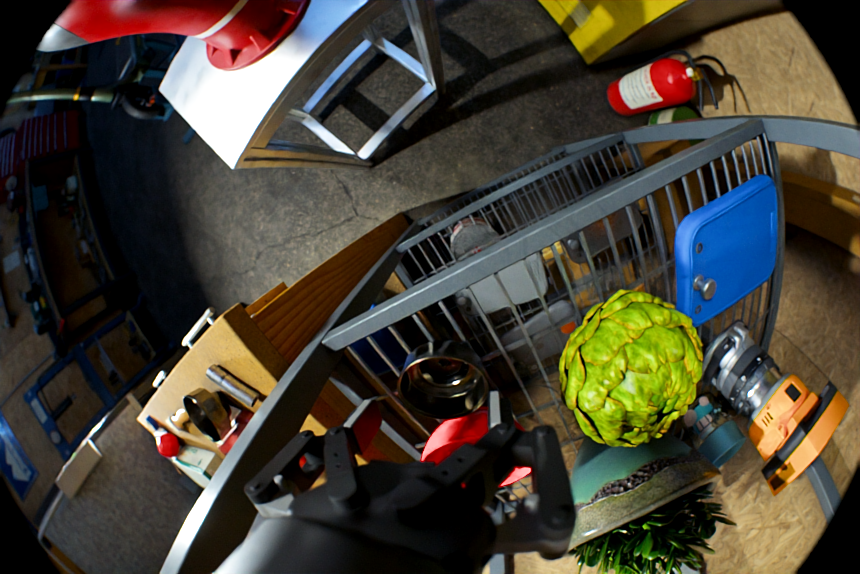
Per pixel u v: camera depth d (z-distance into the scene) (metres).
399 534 0.063
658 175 0.149
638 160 0.422
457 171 0.934
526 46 0.675
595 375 0.152
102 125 0.748
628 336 0.139
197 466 0.327
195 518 0.075
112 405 0.900
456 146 0.893
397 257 0.558
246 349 0.210
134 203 1.072
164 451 0.328
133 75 0.332
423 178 0.957
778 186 0.104
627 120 0.738
